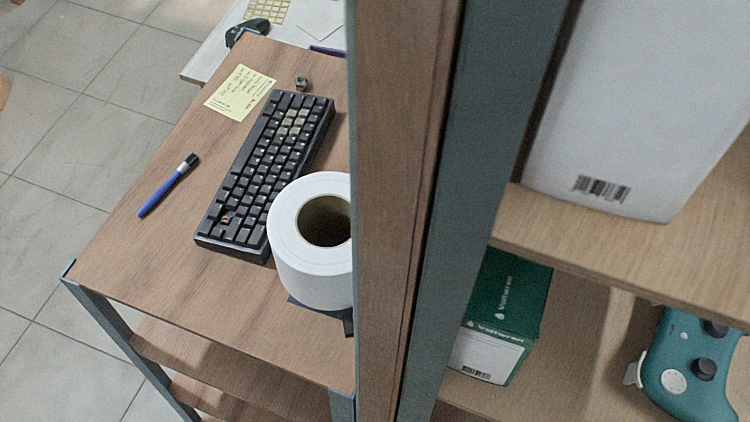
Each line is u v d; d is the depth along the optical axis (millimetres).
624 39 286
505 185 333
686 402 610
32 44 2521
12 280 1962
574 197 386
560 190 385
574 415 636
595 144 344
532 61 262
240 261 901
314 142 979
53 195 2132
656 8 269
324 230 903
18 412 1745
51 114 2324
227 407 1325
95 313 968
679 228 381
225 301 867
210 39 1459
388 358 610
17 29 2568
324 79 1090
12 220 2079
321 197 834
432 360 569
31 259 2001
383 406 746
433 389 630
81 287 882
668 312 660
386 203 392
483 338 570
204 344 1117
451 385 653
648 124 320
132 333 1127
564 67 310
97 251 910
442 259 419
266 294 873
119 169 2189
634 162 345
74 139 2261
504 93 282
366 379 689
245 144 988
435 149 335
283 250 788
